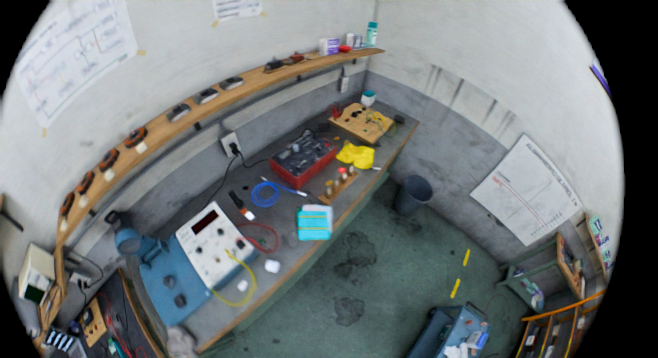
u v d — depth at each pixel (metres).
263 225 0.774
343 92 1.346
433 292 1.262
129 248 0.492
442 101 1.082
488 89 0.742
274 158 0.884
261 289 0.614
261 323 1.179
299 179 0.827
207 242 0.633
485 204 1.202
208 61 0.520
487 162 1.038
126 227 0.478
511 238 1.074
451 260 1.423
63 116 0.185
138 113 0.428
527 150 0.679
